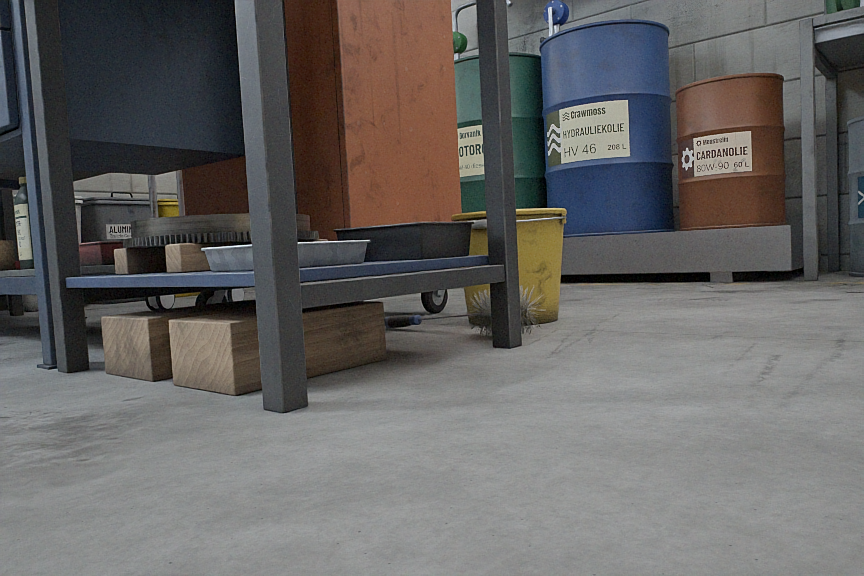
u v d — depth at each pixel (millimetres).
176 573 390
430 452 595
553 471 529
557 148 2871
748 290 2058
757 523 416
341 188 1535
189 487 537
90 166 1645
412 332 1460
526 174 3115
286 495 507
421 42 1728
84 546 434
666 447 574
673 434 611
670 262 2549
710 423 640
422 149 1731
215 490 527
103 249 1373
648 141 2742
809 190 2269
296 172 1631
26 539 451
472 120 3107
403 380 929
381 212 1608
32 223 1209
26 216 1640
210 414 786
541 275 1465
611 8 3251
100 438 704
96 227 3061
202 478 557
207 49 1506
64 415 822
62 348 1146
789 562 365
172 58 1439
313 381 957
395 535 426
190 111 1473
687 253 2506
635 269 2640
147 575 389
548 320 1495
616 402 741
